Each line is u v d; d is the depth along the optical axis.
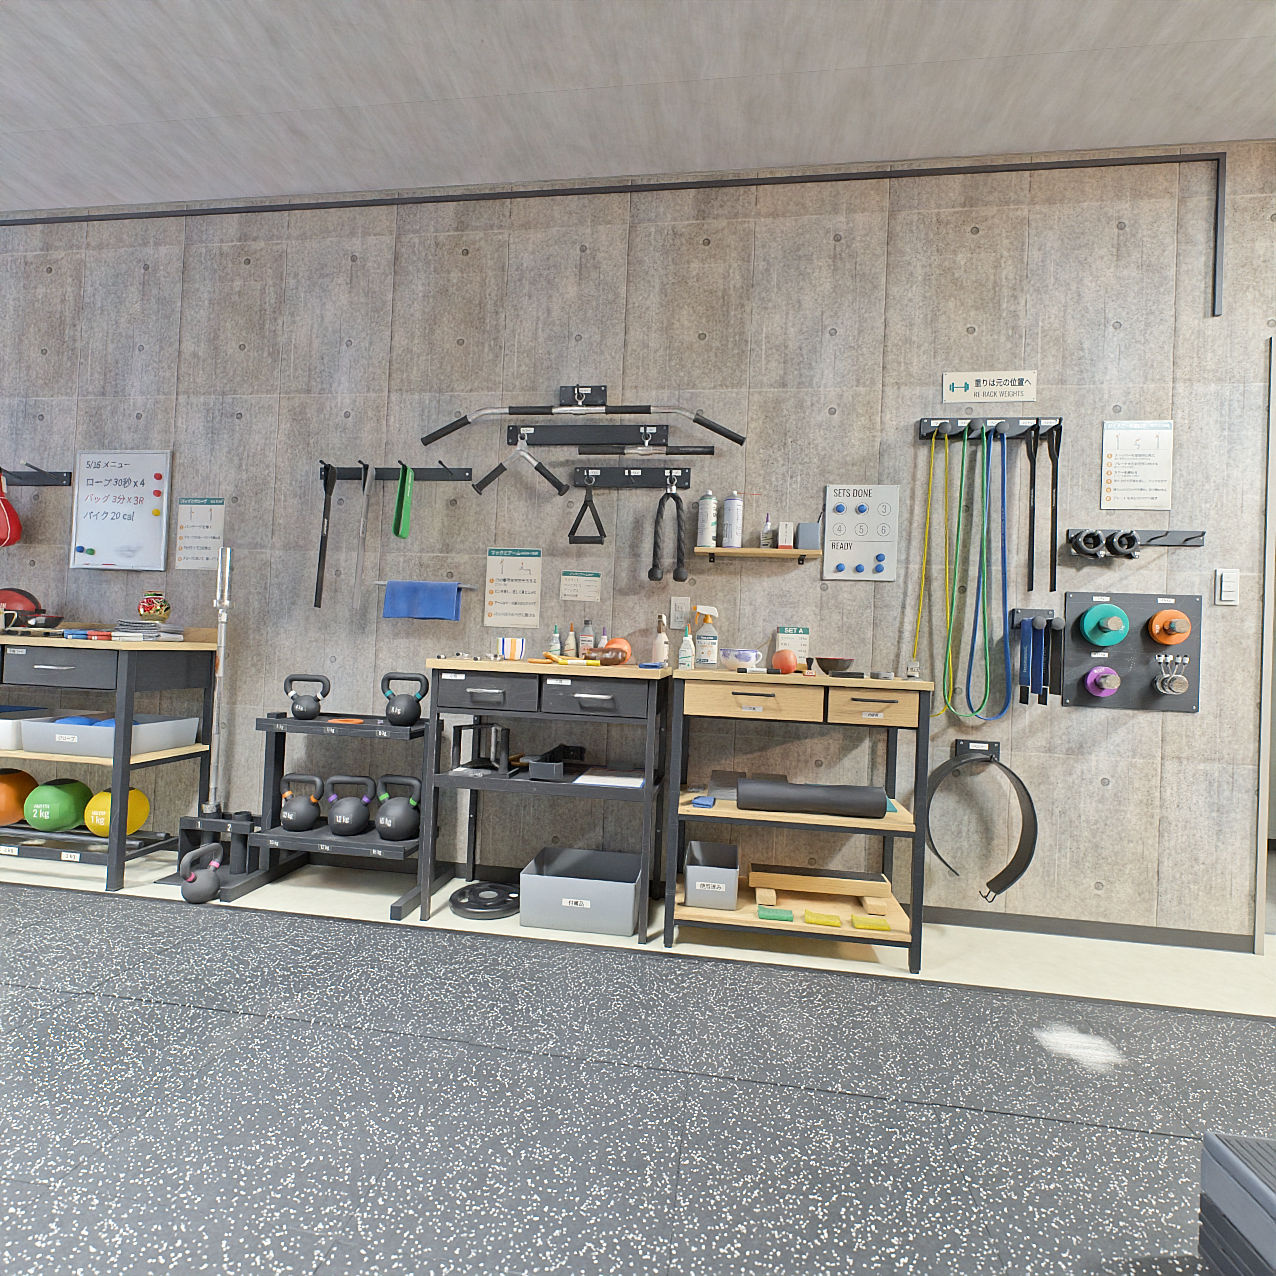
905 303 2.335
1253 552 2.166
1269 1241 0.895
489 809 2.505
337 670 2.603
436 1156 1.155
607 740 2.449
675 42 1.926
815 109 2.141
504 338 2.538
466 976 1.780
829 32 1.875
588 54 1.977
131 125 2.334
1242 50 1.875
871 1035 1.583
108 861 2.249
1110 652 2.213
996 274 2.295
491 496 2.531
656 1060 1.451
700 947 2.015
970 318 2.304
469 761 2.407
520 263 2.535
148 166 2.538
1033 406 2.269
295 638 2.631
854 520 2.333
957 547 2.202
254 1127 1.204
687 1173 1.141
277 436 2.661
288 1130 1.200
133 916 2.061
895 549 2.312
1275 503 2.153
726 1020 1.621
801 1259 0.988
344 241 2.639
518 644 2.320
